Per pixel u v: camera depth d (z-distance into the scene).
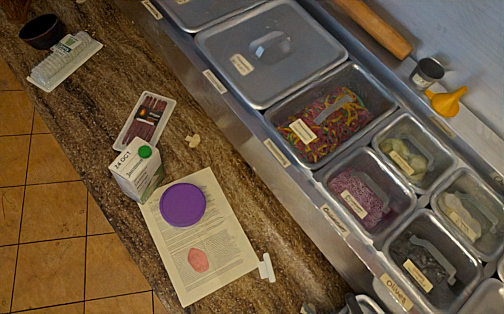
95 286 1.511
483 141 0.741
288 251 0.831
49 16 0.960
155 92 0.973
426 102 0.766
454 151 0.770
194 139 0.921
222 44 0.792
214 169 0.896
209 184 0.875
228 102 0.739
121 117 0.922
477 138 0.742
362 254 0.635
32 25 0.962
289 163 0.695
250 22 0.837
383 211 0.730
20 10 0.990
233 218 0.845
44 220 1.600
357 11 0.815
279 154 0.701
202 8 0.834
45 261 1.524
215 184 0.878
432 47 0.775
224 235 0.824
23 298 1.449
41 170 1.702
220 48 0.786
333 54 0.833
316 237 0.742
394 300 0.612
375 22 0.799
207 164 0.900
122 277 1.545
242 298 0.768
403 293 0.613
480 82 0.732
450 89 0.795
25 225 1.578
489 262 0.649
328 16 0.853
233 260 0.801
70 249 1.562
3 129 1.765
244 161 0.920
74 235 1.592
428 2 0.728
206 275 0.777
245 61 0.779
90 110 0.916
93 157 0.860
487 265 0.646
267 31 0.833
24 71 0.938
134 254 0.774
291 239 0.845
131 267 1.569
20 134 1.770
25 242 1.546
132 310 1.492
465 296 0.610
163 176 0.844
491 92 0.724
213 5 0.844
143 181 0.739
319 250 0.844
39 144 1.760
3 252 1.514
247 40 0.809
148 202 0.830
